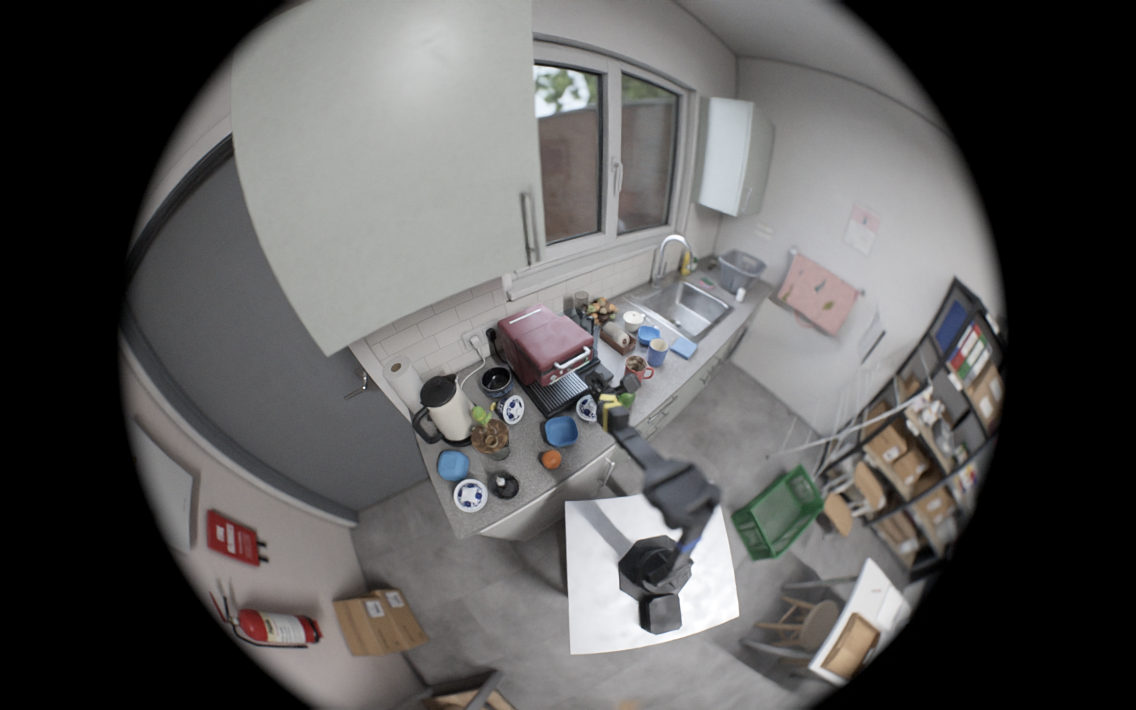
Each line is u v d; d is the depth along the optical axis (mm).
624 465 1539
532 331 742
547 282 991
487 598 901
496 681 413
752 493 1239
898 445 516
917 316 456
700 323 1449
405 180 305
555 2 272
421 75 196
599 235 1102
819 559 673
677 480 328
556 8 295
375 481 1162
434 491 1397
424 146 287
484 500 580
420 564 1004
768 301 1590
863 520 671
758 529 904
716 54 608
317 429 763
